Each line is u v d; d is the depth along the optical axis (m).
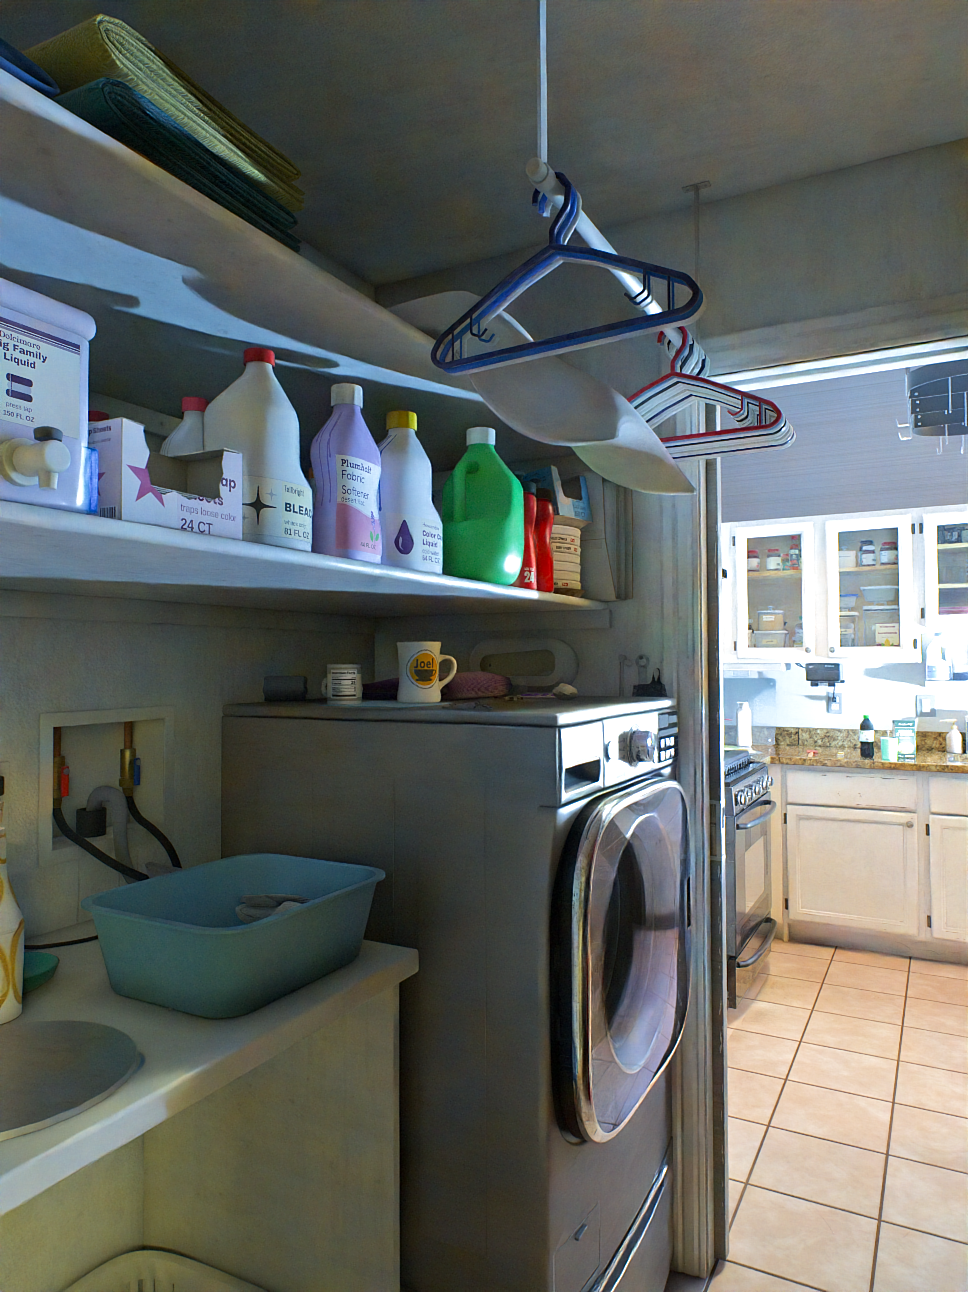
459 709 1.487
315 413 1.745
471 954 1.419
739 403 1.743
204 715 1.846
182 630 1.797
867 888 4.028
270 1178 1.533
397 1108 1.424
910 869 3.938
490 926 1.405
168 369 1.479
